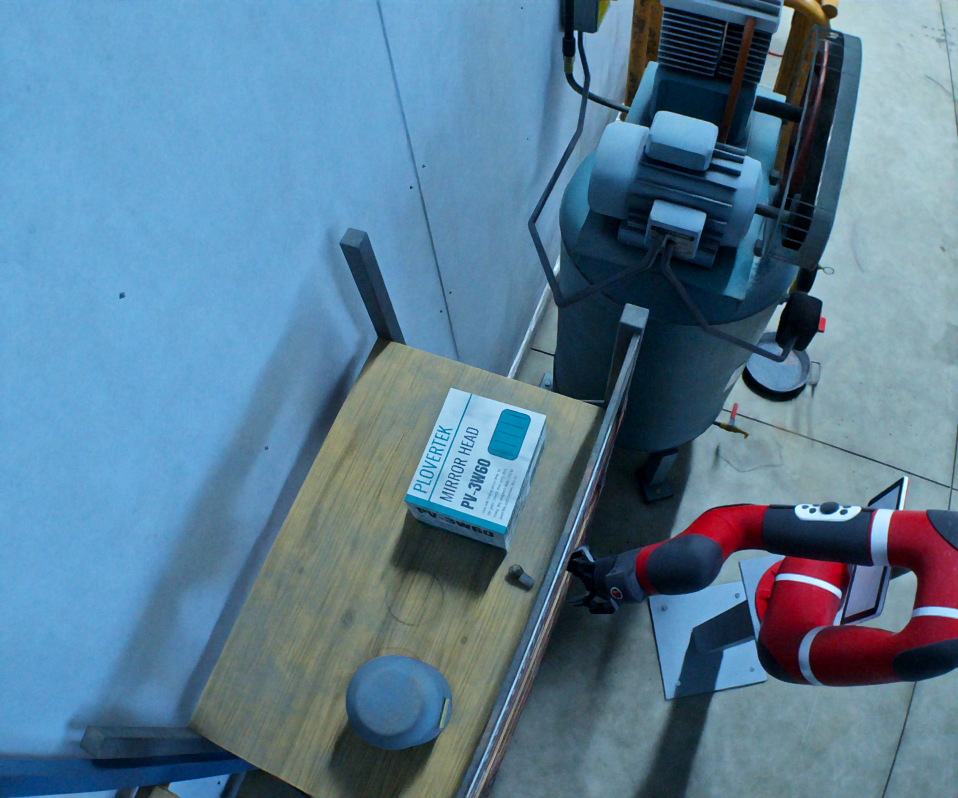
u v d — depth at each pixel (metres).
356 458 1.219
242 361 0.968
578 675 2.364
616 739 2.255
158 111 0.648
